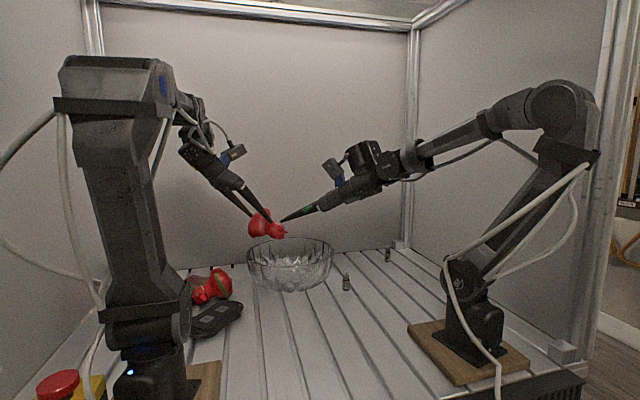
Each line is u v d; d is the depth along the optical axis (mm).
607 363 1599
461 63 774
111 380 477
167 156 833
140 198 320
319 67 902
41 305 521
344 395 447
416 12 2942
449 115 829
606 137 449
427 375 484
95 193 307
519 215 366
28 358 484
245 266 912
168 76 368
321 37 890
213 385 448
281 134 905
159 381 362
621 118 446
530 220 423
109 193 309
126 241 330
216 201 887
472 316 493
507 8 635
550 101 375
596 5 479
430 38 892
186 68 811
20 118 495
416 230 1020
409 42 952
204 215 884
